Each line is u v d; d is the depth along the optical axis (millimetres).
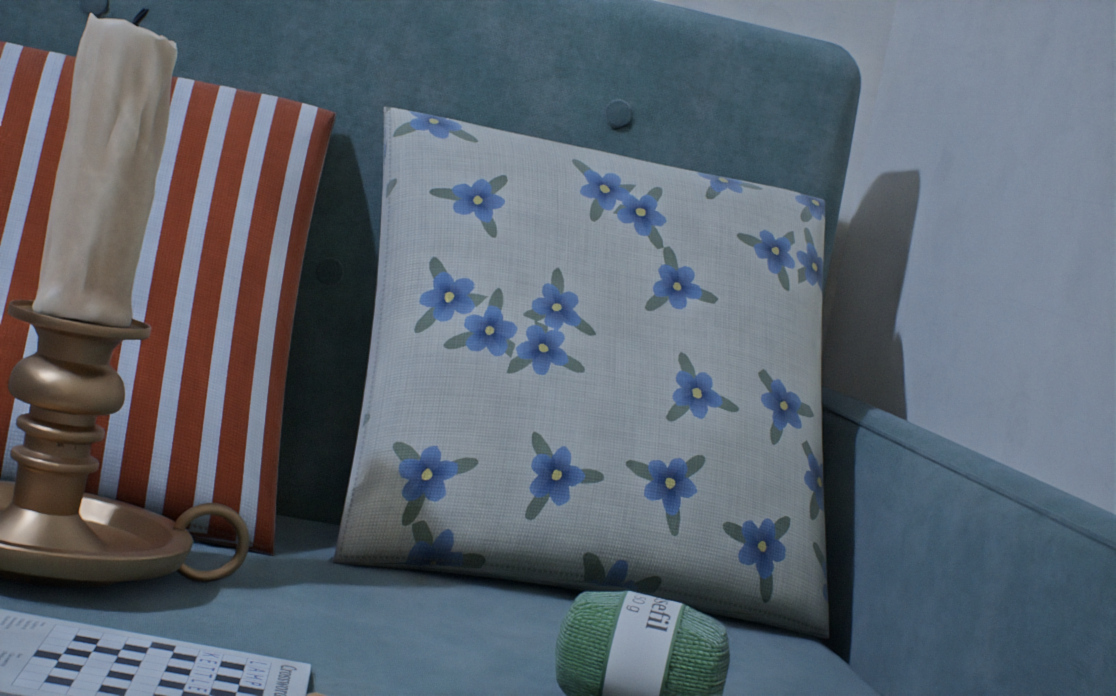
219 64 1584
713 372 1491
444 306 1462
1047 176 1538
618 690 1127
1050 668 1201
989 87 1685
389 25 1610
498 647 1267
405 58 1614
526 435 1429
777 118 1682
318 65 1600
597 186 1546
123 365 1362
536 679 1206
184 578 1276
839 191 1712
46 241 1195
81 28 1561
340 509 1623
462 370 1439
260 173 1481
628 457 1442
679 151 1665
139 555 1169
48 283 1185
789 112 1684
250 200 1464
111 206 1177
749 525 1462
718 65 1669
